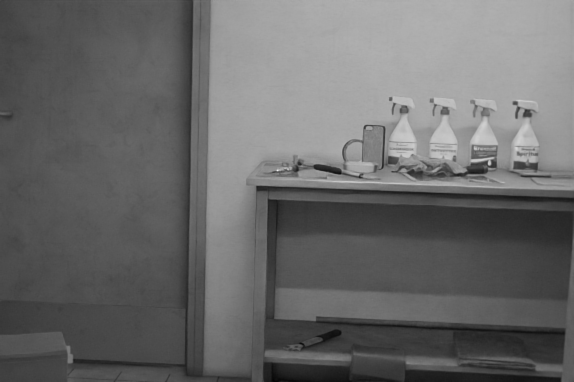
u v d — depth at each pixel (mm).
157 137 3340
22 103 3358
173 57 3294
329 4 3160
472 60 3153
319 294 3308
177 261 3401
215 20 3196
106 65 3316
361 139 3218
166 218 3380
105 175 3374
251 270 3314
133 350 3461
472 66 3156
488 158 3080
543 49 3131
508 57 3143
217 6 3189
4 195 3412
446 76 3167
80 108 3345
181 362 3454
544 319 3263
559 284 3241
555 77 3141
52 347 2281
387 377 2758
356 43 3173
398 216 3248
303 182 2640
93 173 3376
